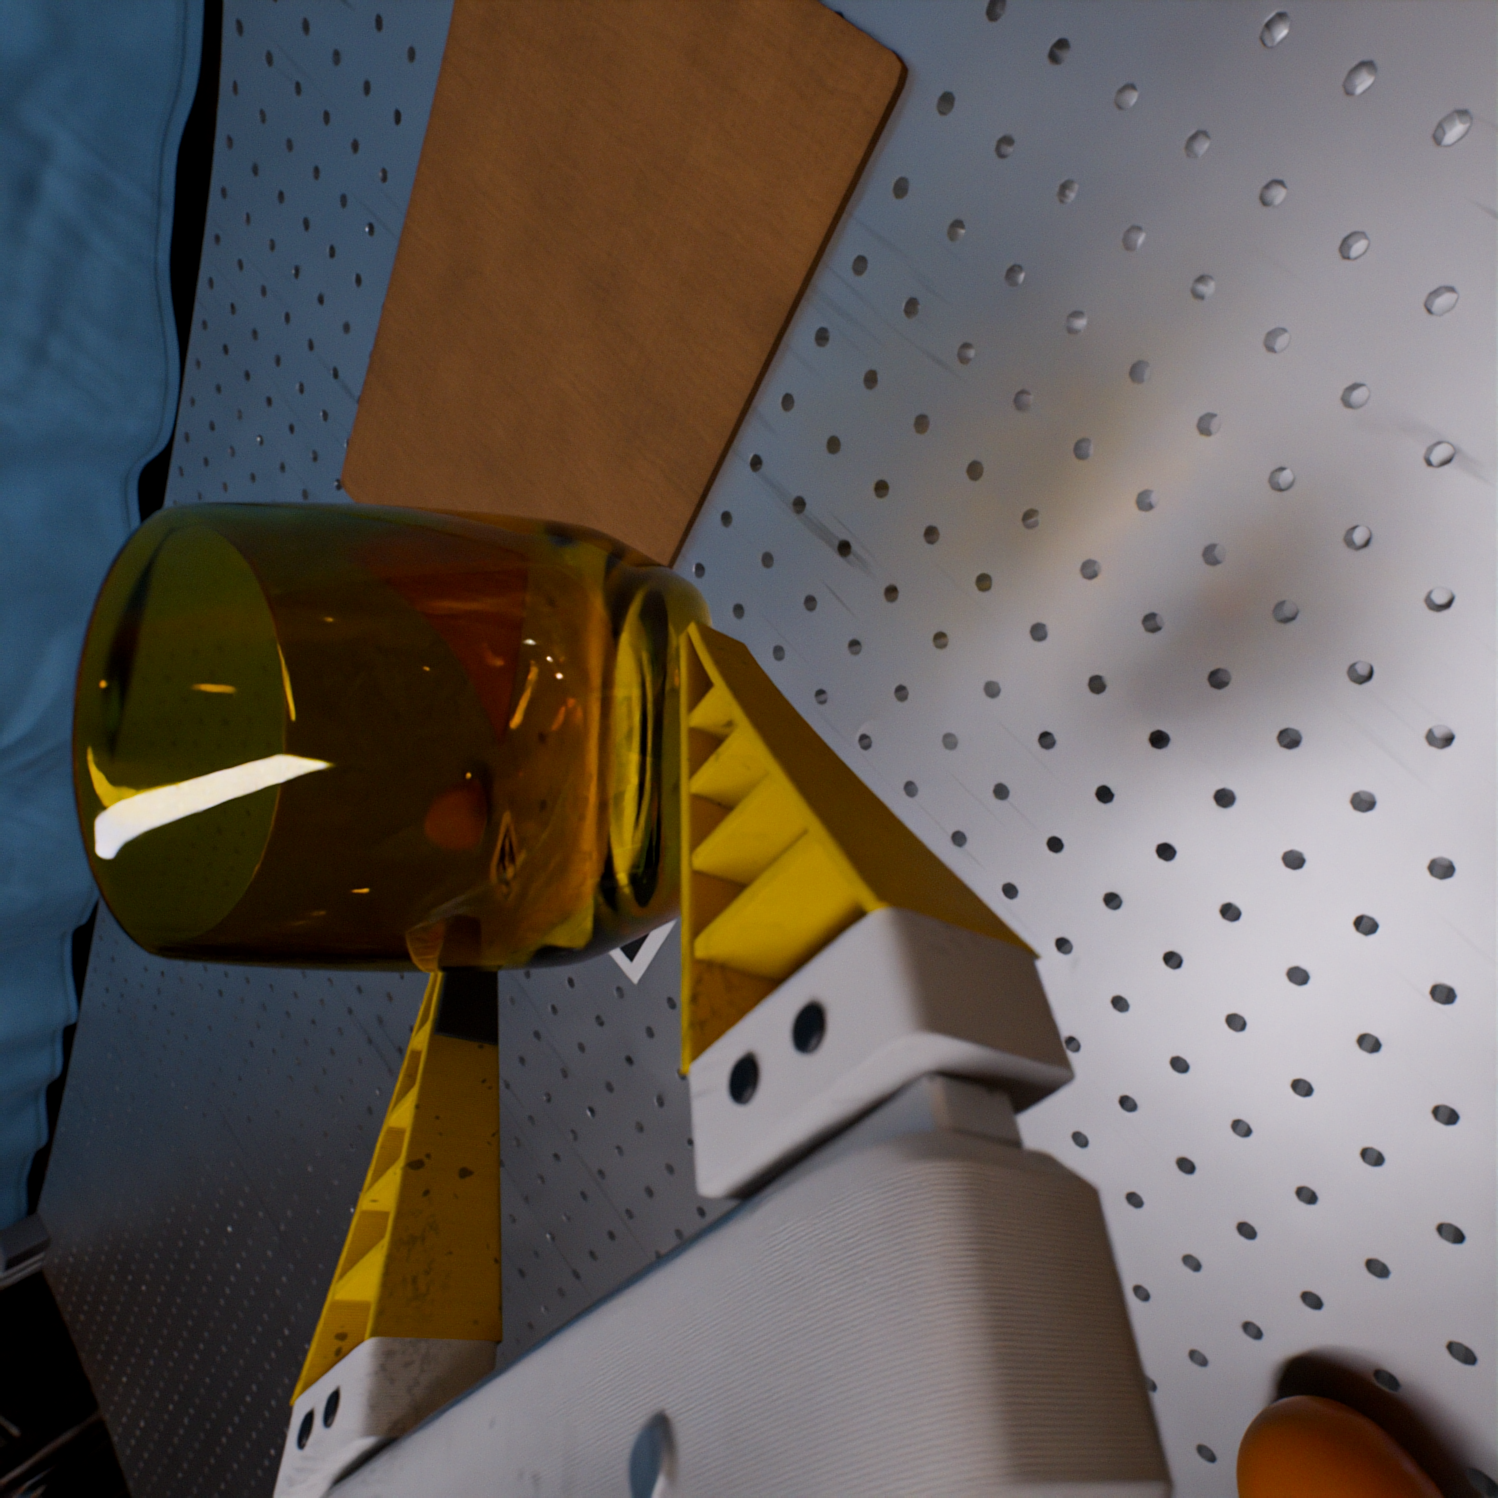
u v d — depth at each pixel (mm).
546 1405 97
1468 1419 302
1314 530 275
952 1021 83
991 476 327
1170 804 314
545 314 426
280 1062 759
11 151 539
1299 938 300
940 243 321
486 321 449
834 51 325
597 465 427
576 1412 93
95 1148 1083
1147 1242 351
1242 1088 320
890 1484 65
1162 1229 347
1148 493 308
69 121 543
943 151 315
